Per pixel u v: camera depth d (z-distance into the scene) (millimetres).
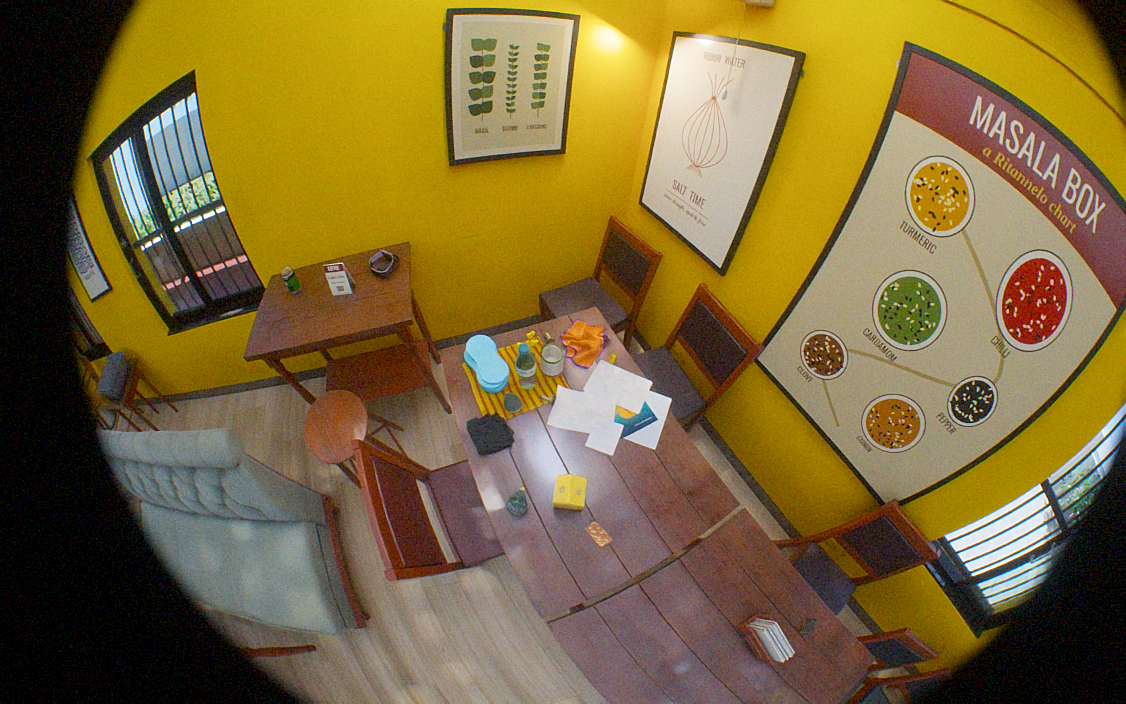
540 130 1315
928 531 405
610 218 1751
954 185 448
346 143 894
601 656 315
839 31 606
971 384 416
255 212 747
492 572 857
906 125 531
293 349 708
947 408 481
